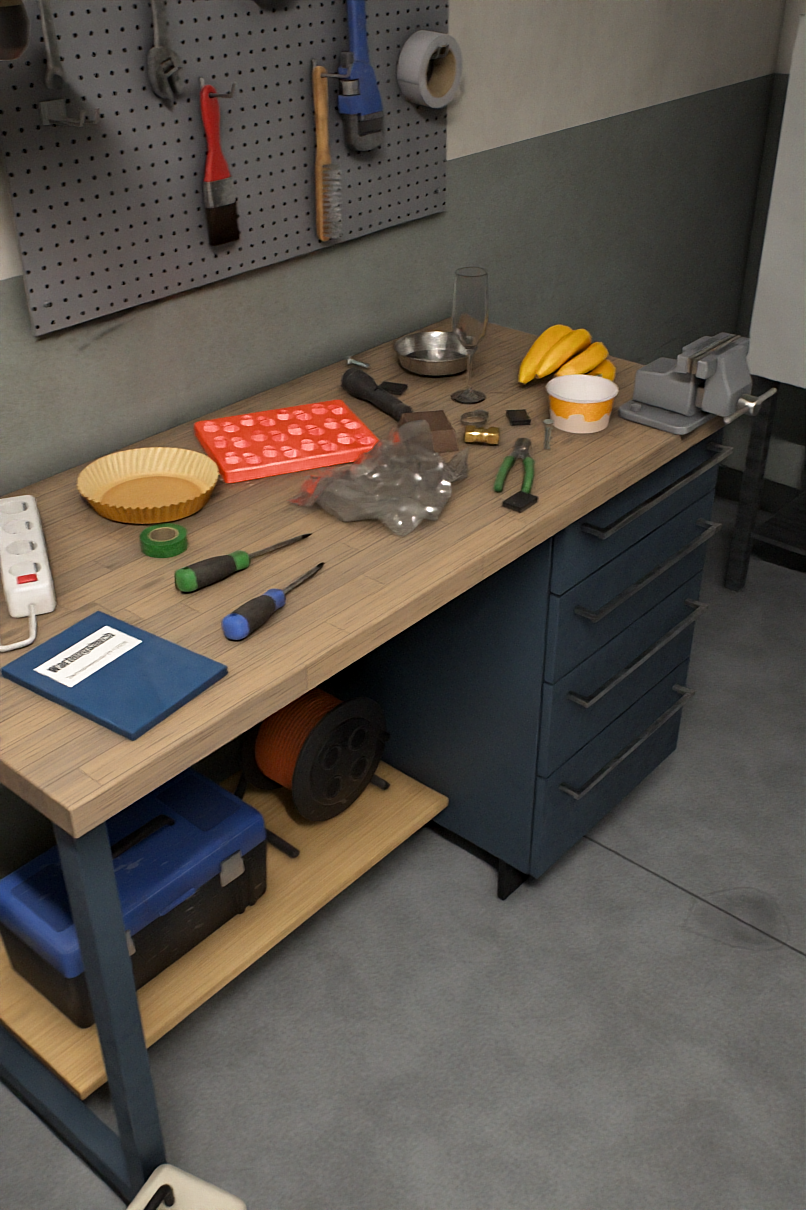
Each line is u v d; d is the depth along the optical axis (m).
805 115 2.568
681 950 2.199
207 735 1.304
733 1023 2.064
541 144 2.448
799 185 2.638
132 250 1.752
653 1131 1.891
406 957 2.186
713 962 2.176
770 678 2.913
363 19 1.890
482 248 2.420
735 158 3.094
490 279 2.477
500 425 1.965
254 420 1.930
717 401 1.911
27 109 1.552
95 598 1.517
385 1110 1.922
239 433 1.886
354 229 2.087
